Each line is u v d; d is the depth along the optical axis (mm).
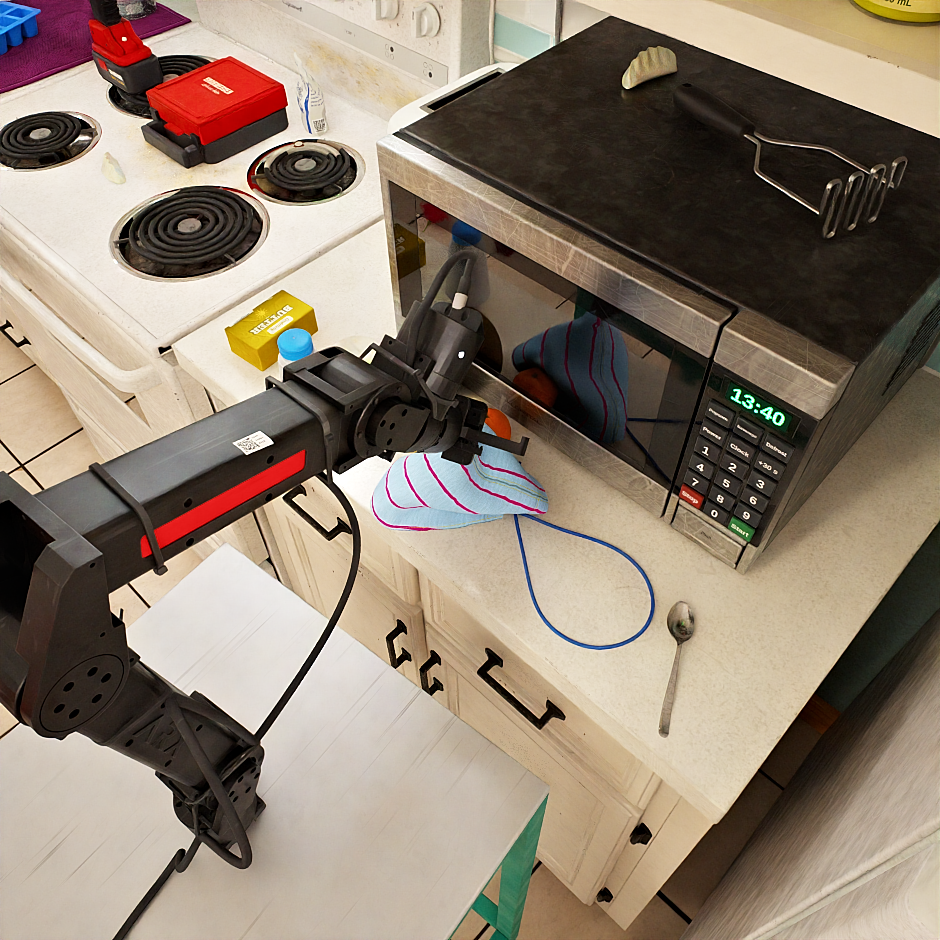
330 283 1135
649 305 692
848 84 578
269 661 833
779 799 1489
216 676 824
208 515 472
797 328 647
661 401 756
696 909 1462
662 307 683
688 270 692
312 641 847
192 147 1293
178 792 682
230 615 866
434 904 695
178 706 517
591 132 829
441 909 692
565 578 841
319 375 562
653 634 801
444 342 609
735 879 1215
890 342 687
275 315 1035
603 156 802
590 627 806
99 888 705
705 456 754
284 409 520
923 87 546
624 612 816
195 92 1319
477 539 871
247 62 1539
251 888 704
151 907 695
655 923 1448
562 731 942
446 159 804
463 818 738
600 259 704
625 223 734
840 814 735
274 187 1335
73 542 395
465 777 760
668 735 739
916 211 741
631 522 883
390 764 768
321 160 1377
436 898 698
